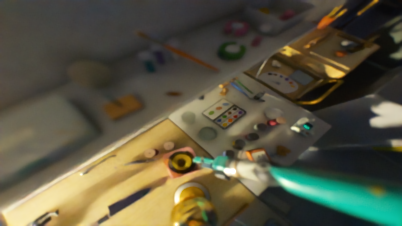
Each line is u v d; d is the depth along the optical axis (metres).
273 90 0.824
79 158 0.235
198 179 0.568
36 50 0.229
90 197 0.539
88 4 0.218
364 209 0.185
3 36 0.194
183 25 0.366
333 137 1.016
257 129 0.645
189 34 0.391
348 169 1.249
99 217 0.510
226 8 0.406
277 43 0.373
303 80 0.873
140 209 0.521
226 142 0.639
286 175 0.266
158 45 0.284
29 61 0.236
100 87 0.284
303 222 1.073
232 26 0.372
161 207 0.524
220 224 0.500
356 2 1.493
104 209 0.521
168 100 0.289
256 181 0.565
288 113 0.709
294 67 0.919
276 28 0.362
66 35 0.235
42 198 0.538
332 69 0.811
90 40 0.264
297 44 0.900
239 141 0.602
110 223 0.502
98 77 0.255
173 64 0.337
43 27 0.210
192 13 0.350
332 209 1.112
